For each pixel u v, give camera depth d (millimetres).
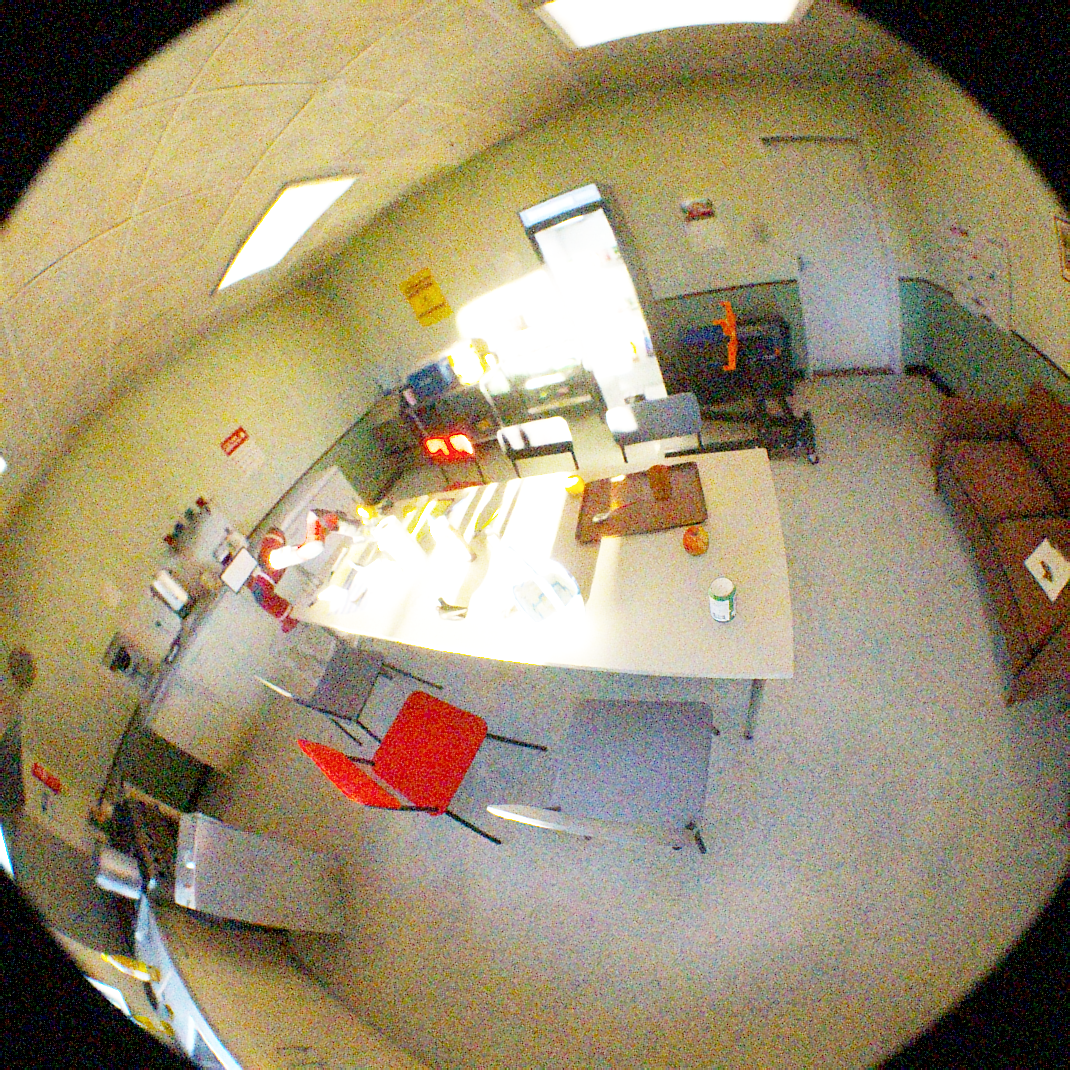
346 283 3175
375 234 2689
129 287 764
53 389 675
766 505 1013
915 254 1313
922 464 1533
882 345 2135
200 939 505
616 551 1148
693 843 1004
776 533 932
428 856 1292
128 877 461
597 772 965
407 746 1268
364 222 2421
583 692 1650
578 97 1315
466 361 3129
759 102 1021
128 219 398
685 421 1606
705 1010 476
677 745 928
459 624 1202
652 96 1283
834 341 2356
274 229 1461
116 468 1702
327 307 3454
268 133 576
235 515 2740
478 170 2086
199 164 465
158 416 2007
